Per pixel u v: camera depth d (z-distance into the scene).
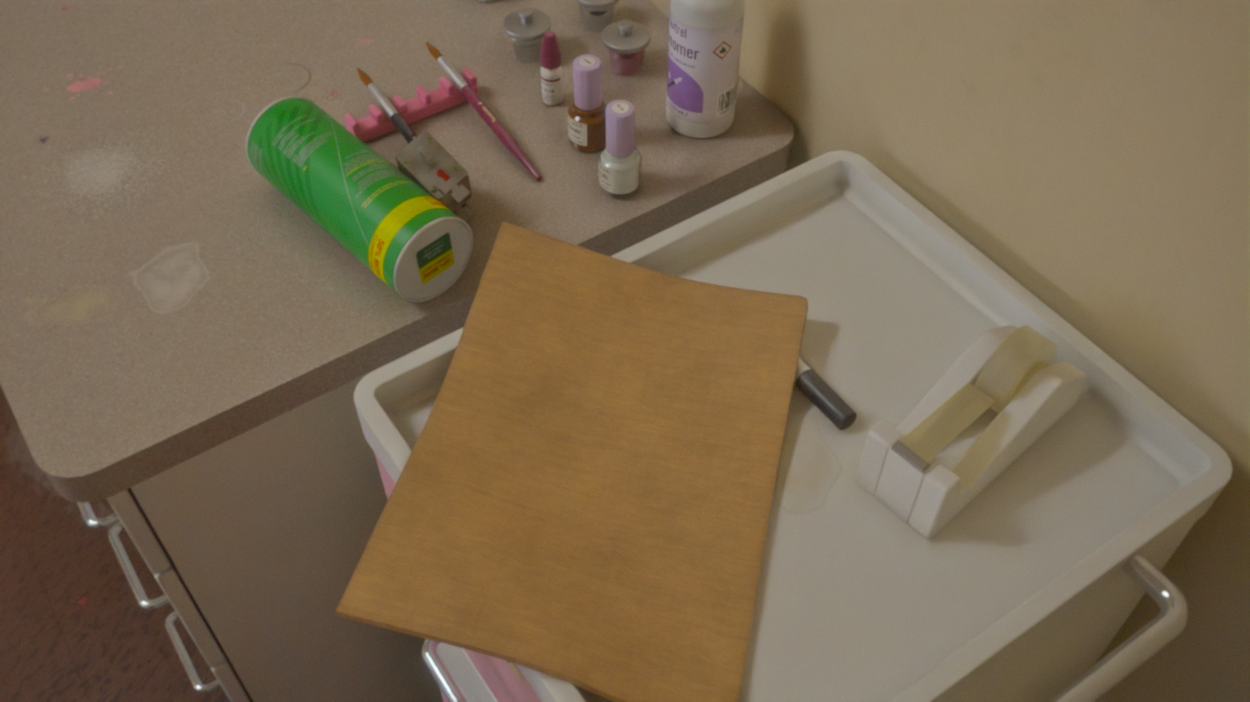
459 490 0.662
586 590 0.633
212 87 0.961
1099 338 0.760
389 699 1.180
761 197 0.821
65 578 1.525
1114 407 0.729
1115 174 0.690
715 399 0.729
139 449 0.729
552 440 0.706
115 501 0.777
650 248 0.788
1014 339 0.677
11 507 1.594
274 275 0.825
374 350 0.794
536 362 0.734
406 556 0.620
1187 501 0.661
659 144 0.917
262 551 0.900
